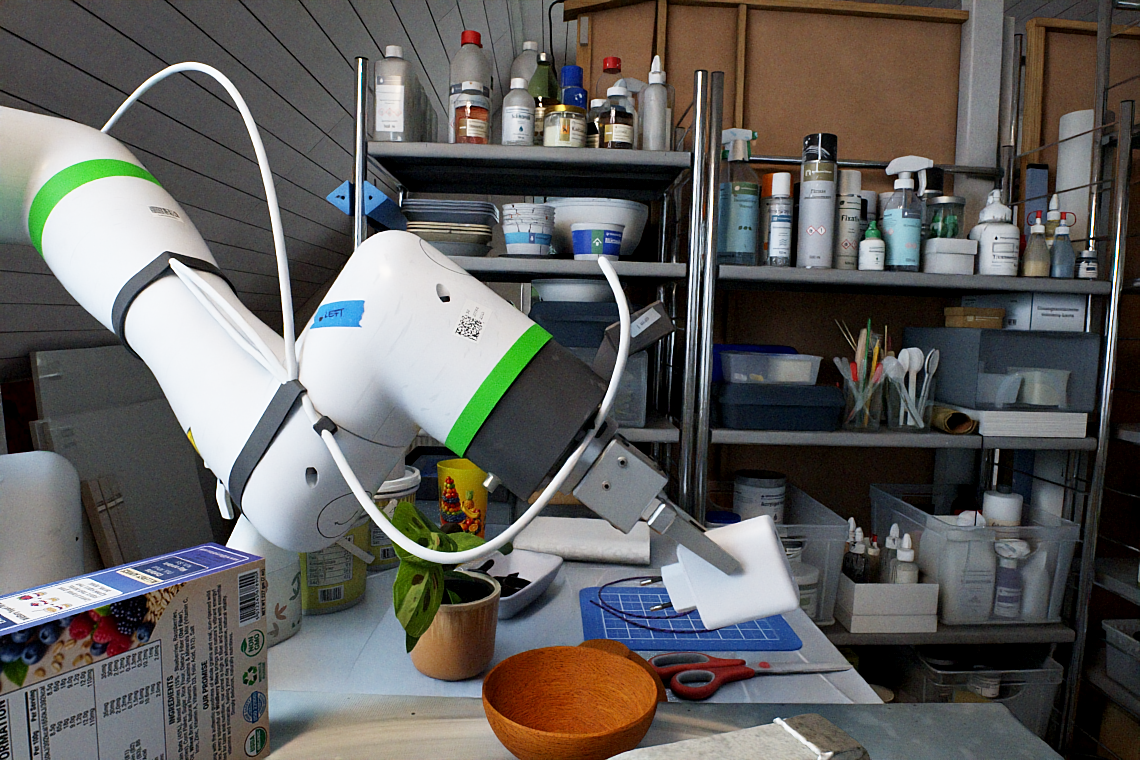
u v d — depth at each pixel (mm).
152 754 399
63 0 1271
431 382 435
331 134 2639
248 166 2337
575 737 419
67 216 571
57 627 352
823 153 1281
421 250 458
